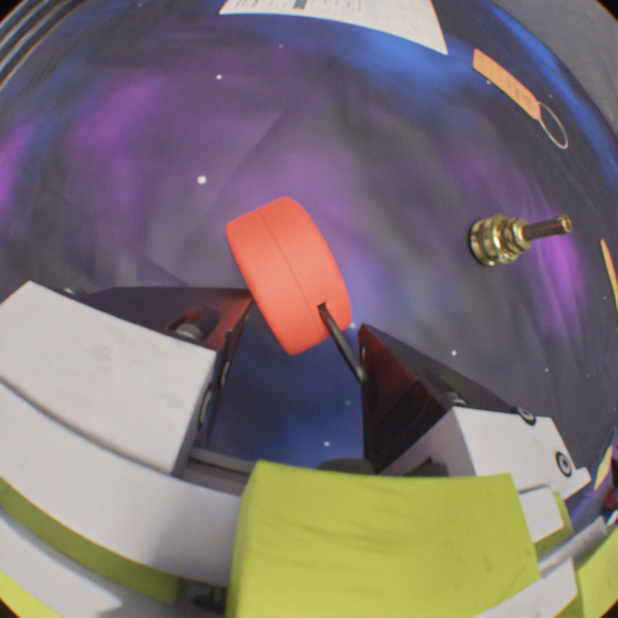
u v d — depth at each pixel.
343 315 0.103
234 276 0.151
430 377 0.069
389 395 0.071
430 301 0.165
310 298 0.093
